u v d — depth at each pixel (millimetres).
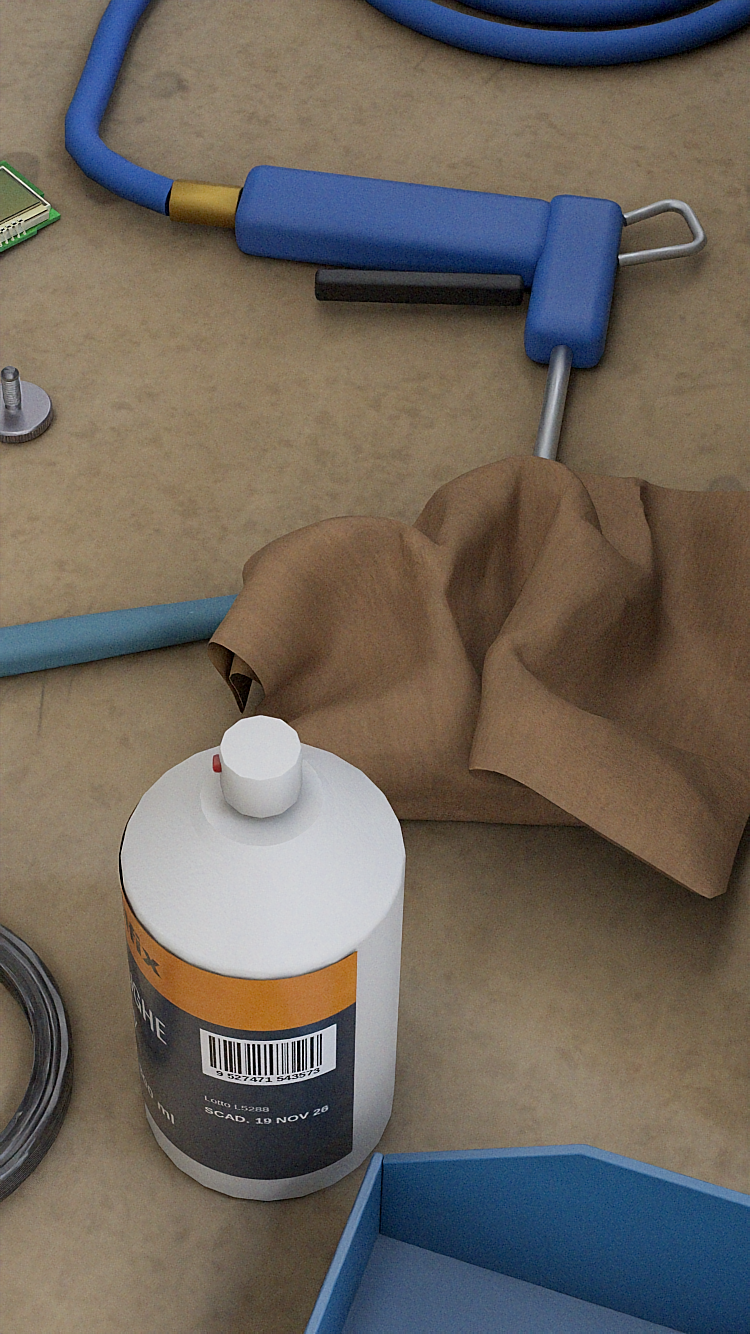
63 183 910
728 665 772
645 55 951
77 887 731
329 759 614
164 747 761
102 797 750
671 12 971
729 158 925
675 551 800
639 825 692
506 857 740
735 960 720
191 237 895
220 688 775
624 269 889
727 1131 688
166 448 834
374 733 719
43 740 762
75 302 874
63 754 759
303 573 733
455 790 727
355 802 601
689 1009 710
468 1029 705
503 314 875
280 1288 658
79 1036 702
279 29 964
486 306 877
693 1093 695
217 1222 669
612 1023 707
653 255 877
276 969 586
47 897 729
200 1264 662
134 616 775
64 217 900
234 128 930
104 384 851
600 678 746
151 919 593
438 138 929
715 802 717
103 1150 681
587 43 946
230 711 770
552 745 697
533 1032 705
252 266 887
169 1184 675
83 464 829
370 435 839
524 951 721
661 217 906
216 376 854
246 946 585
